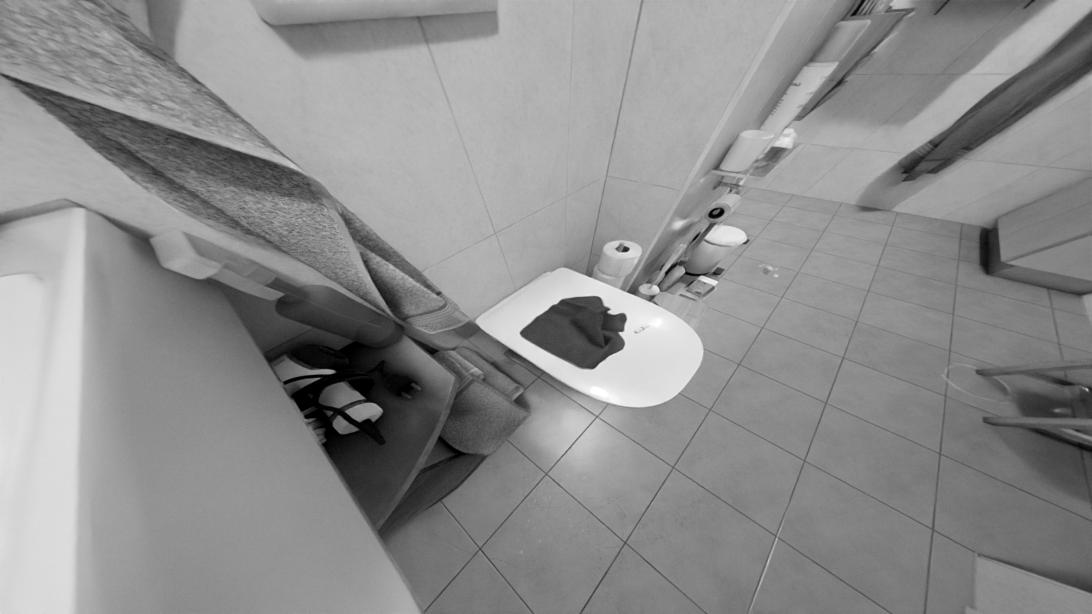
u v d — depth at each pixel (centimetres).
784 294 108.7
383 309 34.8
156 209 18.2
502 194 40.6
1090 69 84.6
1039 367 70.5
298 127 20.2
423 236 35.6
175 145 14.5
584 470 71.2
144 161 15.4
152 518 5.4
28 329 11.8
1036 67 90.0
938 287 105.3
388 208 29.6
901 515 60.6
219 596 5.2
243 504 7.3
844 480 65.7
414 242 35.3
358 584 8.0
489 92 28.5
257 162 16.4
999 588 50.4
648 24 35.4
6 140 13.3
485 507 67.3
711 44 33.5
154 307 12.2
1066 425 60.4
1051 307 95.2
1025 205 116.7
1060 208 99.9
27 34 9.6
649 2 33.7
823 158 142.4
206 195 17.2
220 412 9.7
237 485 7.7
